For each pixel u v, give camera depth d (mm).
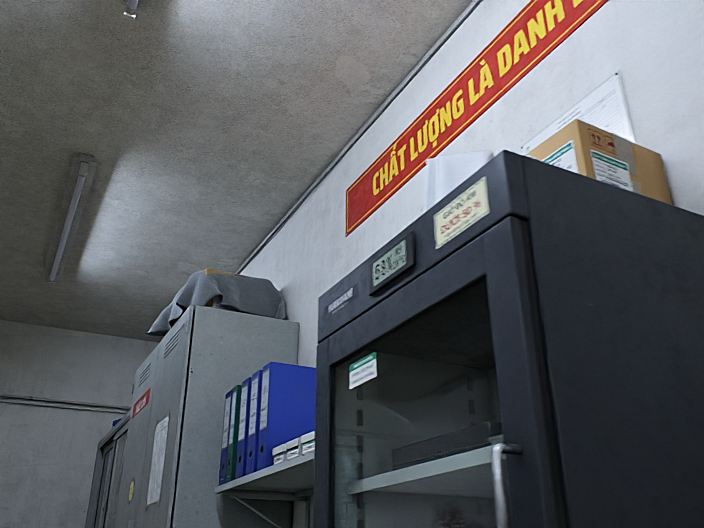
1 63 2220
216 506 2300
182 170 2800
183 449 2321
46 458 4200
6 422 4173
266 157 2716
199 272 2845
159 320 3061
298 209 3016
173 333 2712
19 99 2386
